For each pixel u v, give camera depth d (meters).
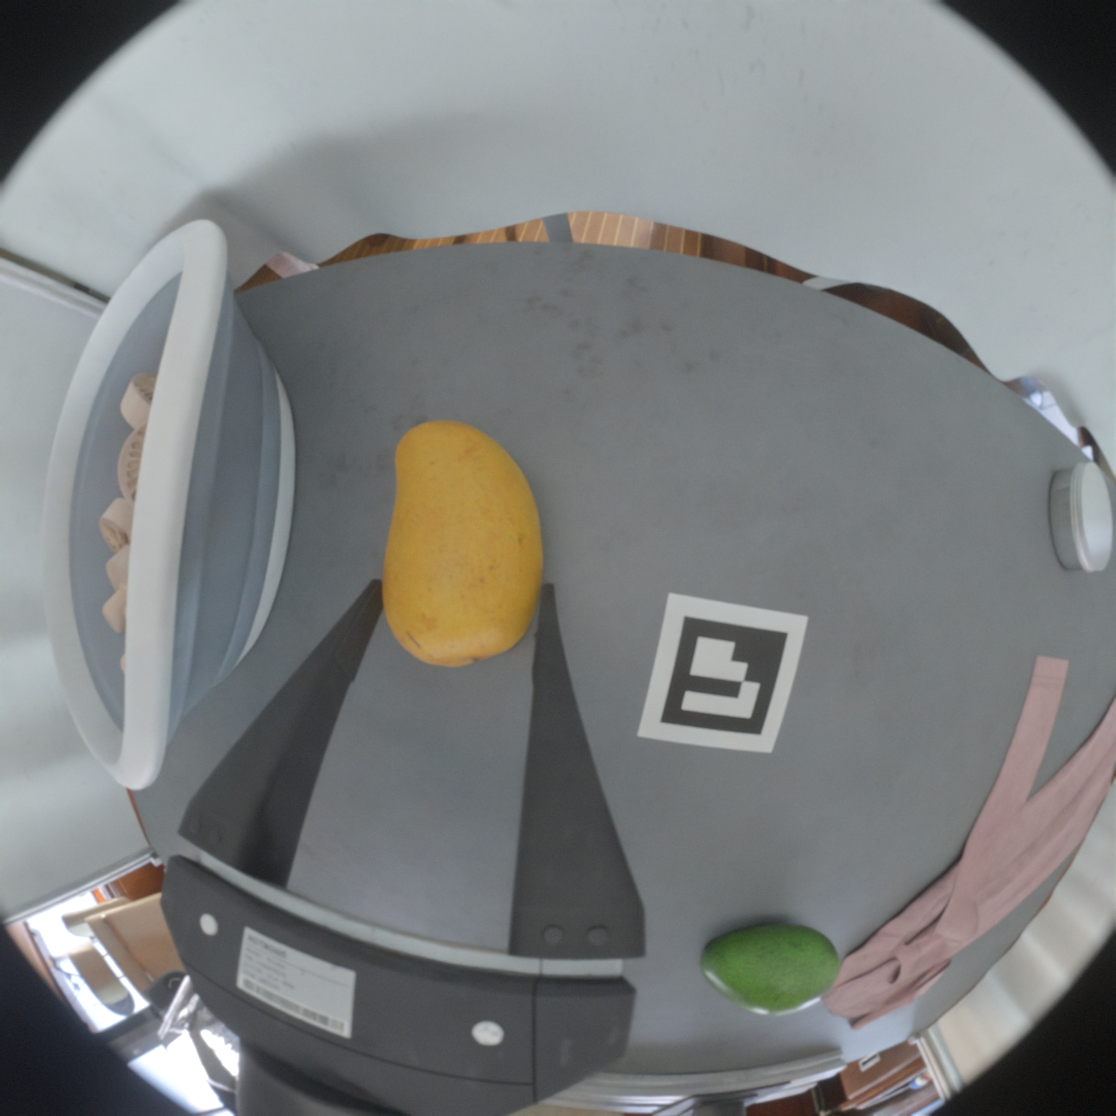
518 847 0.076
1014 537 0.144
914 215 0.094
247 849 0.063
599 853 0.072
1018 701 0.137
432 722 0.203
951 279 0.122
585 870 0.069
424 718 0.203
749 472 0.179
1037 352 0.096
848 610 0.169
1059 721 0.119
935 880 0.137
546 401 0.197
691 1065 0.154
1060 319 0.063
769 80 0.063
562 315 0.197
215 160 0.090
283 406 0.204
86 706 0.139
